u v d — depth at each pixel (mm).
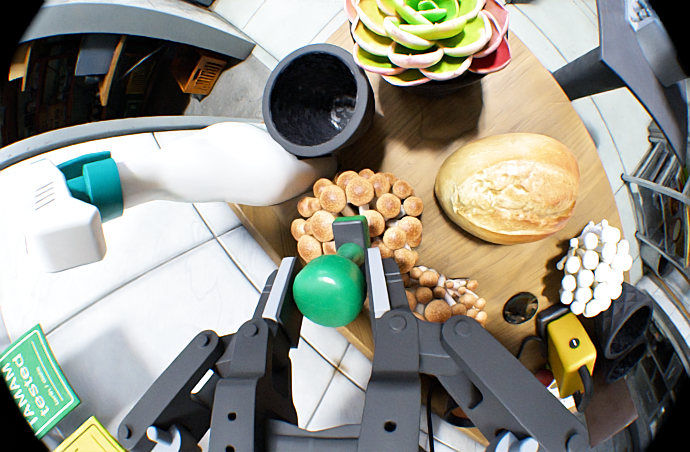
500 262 219
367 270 85
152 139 222
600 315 133
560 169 112
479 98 176
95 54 351
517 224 136
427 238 242
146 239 163
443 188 179
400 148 222
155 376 104
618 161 575
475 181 147
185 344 140
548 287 202
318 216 165
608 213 145
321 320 81
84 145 129
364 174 197
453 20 75
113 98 1303
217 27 832
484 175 140
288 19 972
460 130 194
